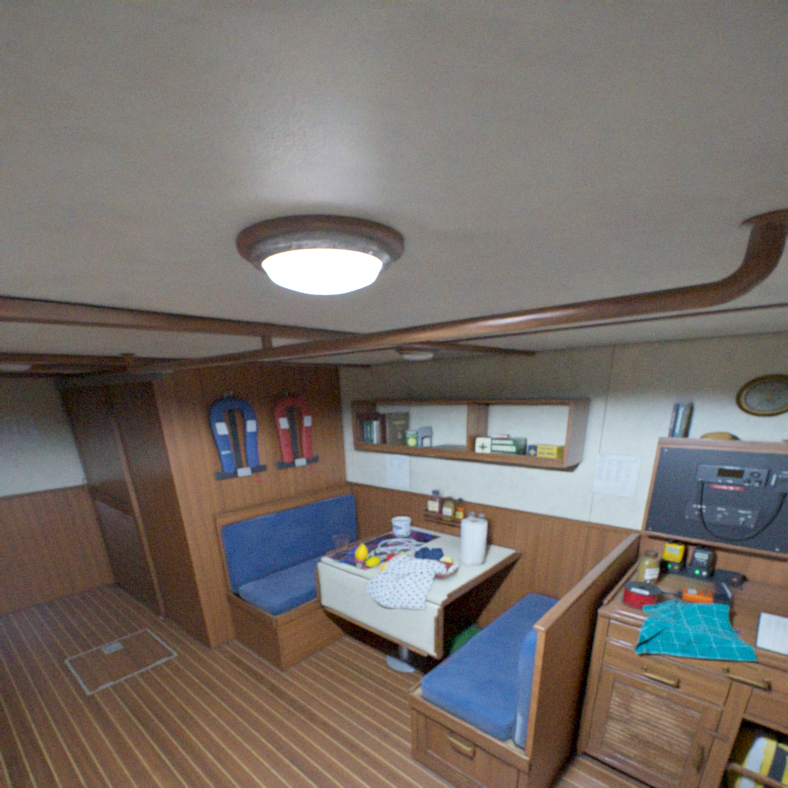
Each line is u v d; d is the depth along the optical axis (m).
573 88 0.224
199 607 2.429
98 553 3.313
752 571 1.618
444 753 1.591
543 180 0.323
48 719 1.992
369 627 2.064
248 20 0.178
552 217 0.395
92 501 3.196
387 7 0.173
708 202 0.371
